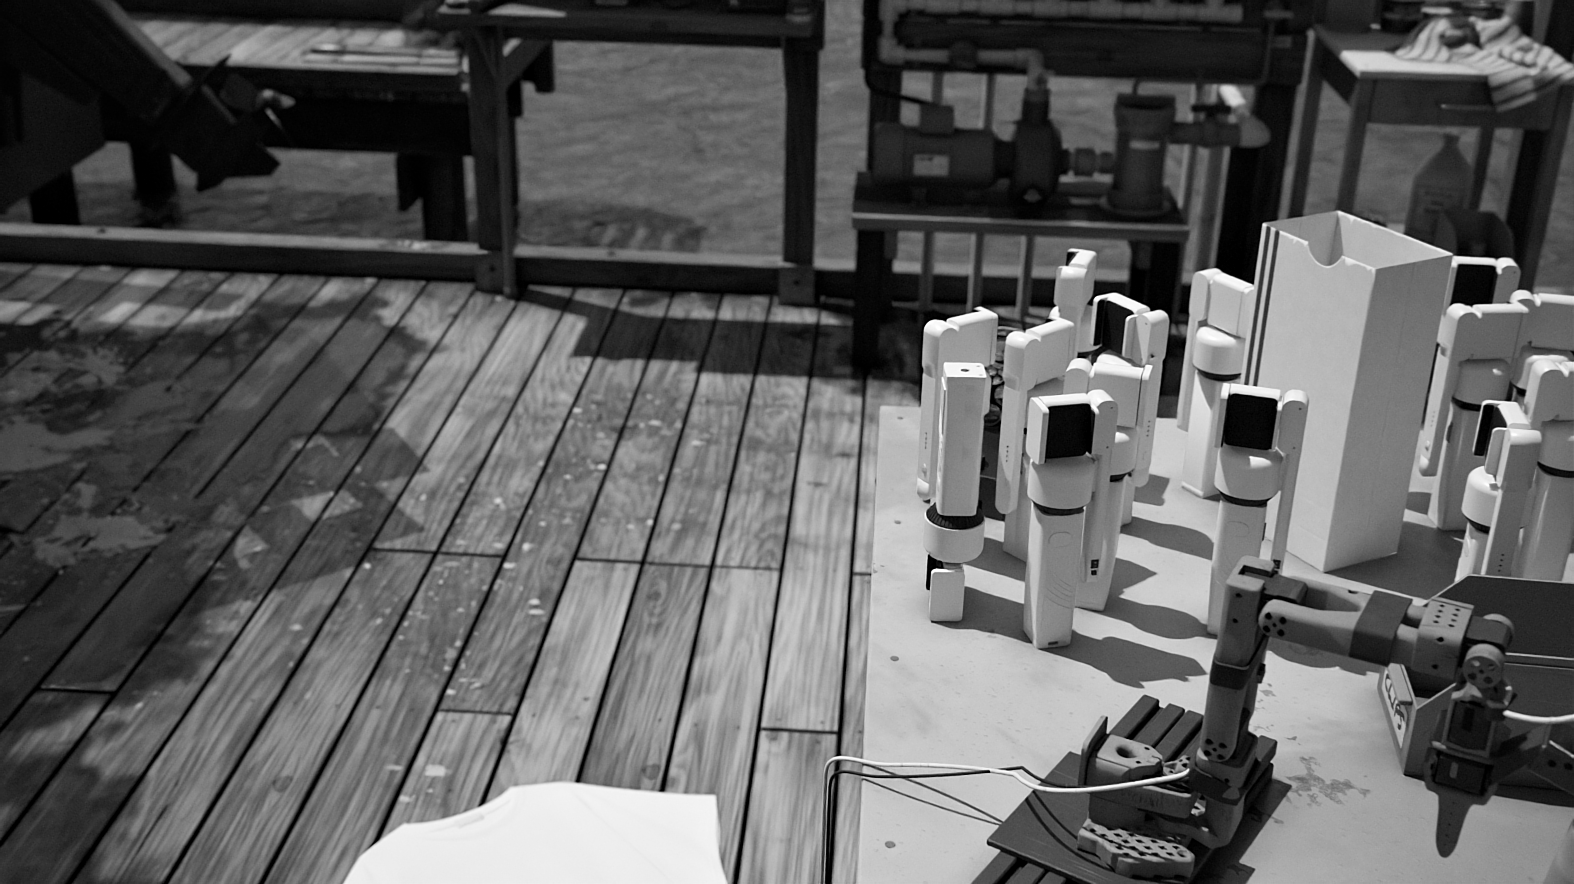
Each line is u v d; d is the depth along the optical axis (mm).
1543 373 1712
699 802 2888
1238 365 1944
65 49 6083
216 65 6062
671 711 3135
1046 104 4429
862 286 4528
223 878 2696
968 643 1715
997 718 1597
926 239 4927
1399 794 1505
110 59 6077
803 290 5026
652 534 3794
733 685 3217
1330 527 1838
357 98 7269
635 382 4504
